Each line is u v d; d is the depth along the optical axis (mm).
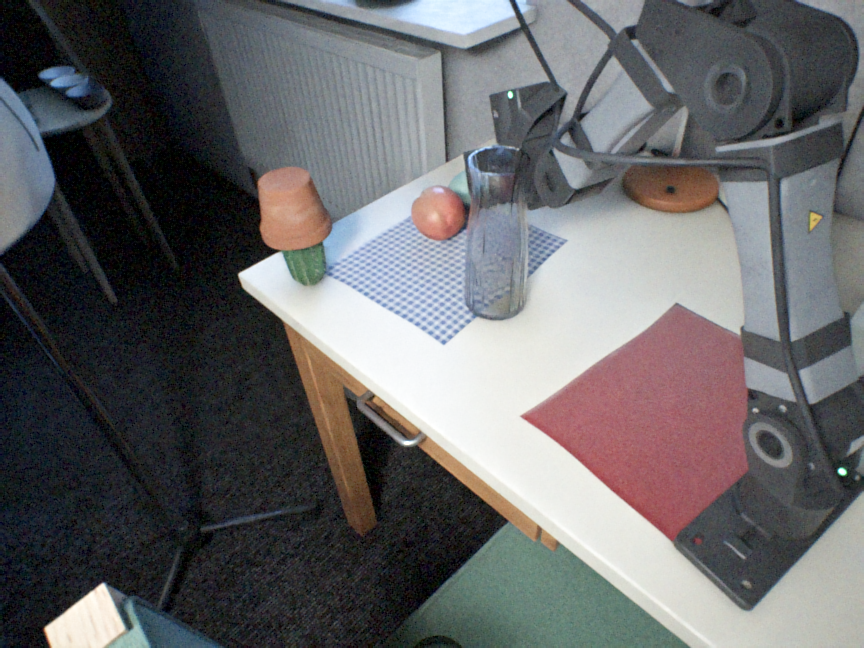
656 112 457
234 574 1255
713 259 791
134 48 2566
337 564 1260
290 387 1650
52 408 1635
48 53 2690
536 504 533
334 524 1331
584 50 1019
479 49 1185
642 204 898
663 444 573
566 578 741
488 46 1164
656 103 437
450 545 1280
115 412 1613
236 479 1433
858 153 804
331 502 1373
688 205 870
